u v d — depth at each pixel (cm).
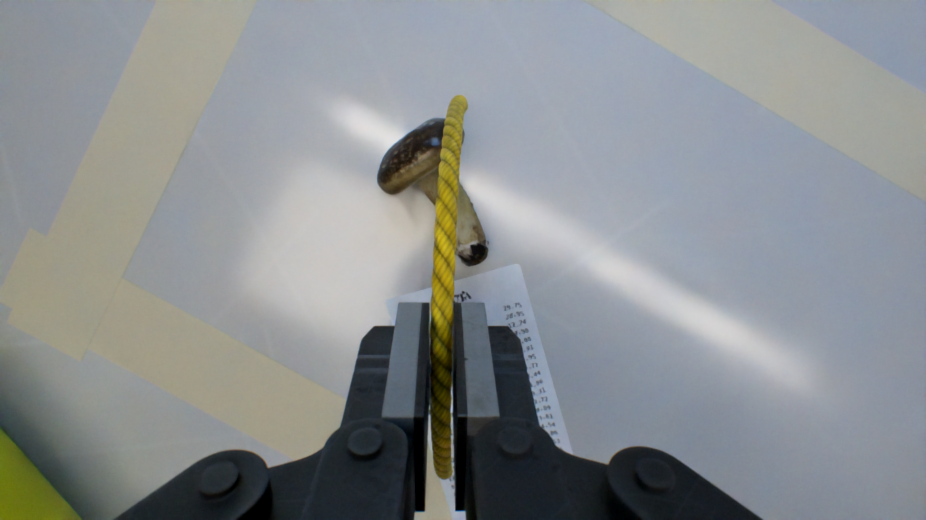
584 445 23.3
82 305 23.0
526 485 6.9
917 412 22.9
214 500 6.6
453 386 10.9
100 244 22.7
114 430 23.6
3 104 22.2
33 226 22.7
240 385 23.3
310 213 22.5
